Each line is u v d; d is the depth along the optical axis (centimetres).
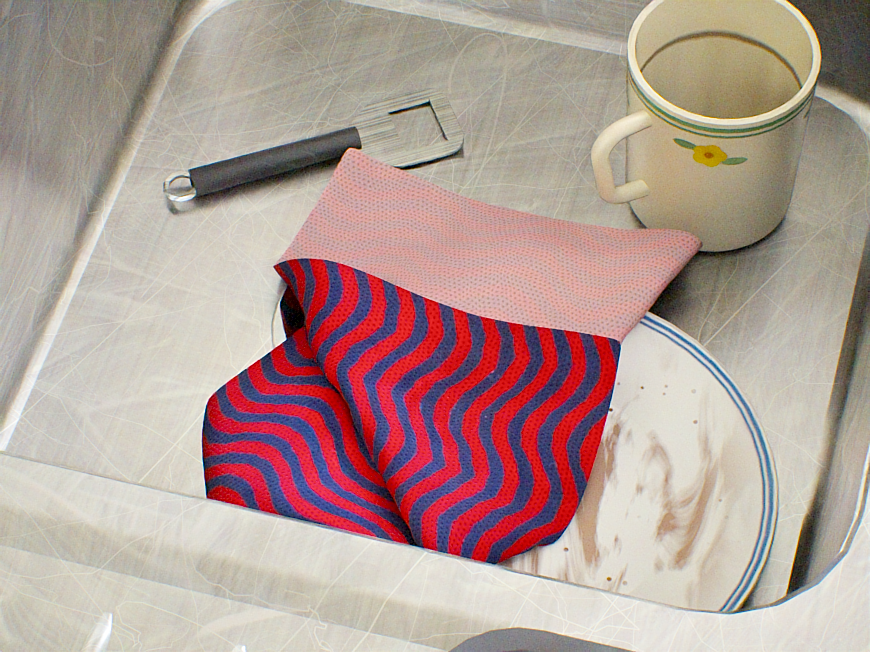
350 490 102.2
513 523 101.6
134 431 106.5
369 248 111.5
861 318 108.8
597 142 105.5
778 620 81.4
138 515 84.0
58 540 83.8
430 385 105.6
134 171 114.6
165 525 83.7
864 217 112.6
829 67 116.0
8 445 106.2
